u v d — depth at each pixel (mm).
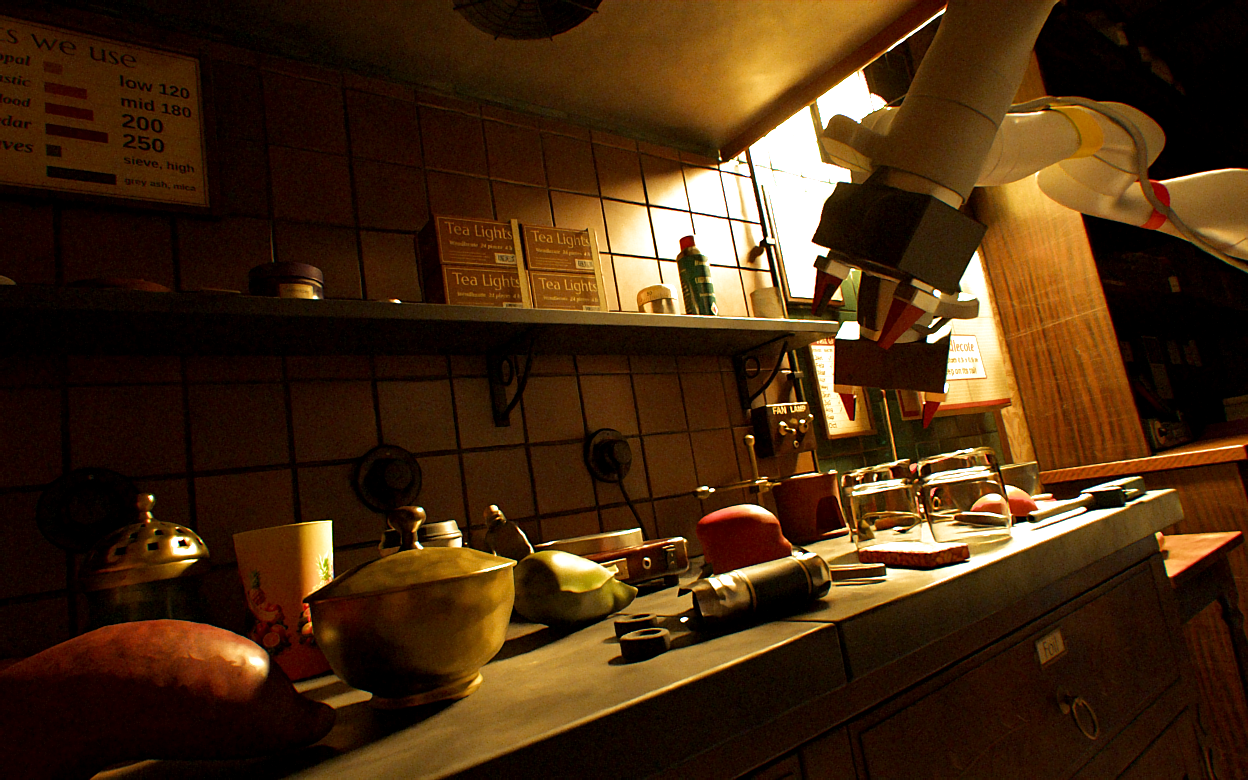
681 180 1276
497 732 325
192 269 767
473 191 1008
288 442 786
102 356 700
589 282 956
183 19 838
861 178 670
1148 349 2625
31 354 662
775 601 496
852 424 1430
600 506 1017
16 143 690
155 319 627
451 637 384
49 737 284
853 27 1070
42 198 689
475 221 878
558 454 990
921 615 495
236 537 584
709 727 365
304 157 871
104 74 750
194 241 774
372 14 882
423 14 897
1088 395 1785
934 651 545
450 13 899
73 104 727
